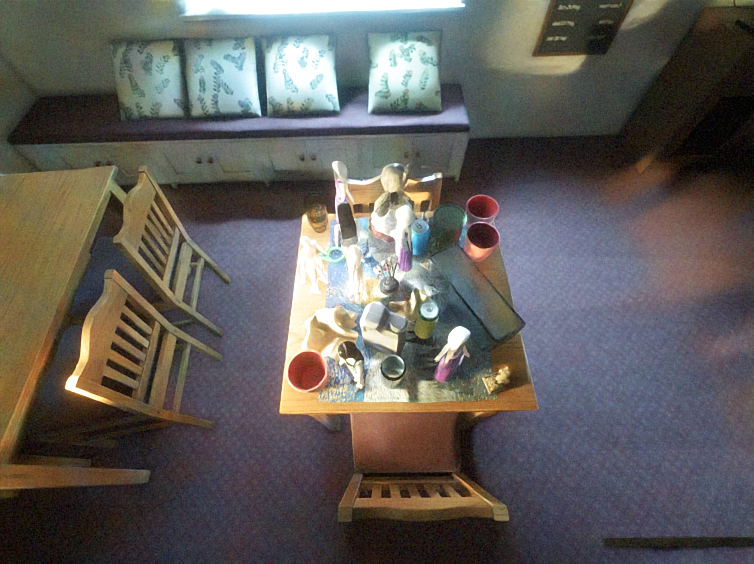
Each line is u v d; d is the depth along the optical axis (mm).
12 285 1139
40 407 1220
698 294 1870
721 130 2202
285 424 1594
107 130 2013
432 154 2151
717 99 1864
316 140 2045
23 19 1873
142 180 1248
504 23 1910
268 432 1578
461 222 1075
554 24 1902
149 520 1421
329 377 957
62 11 1843
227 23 1899
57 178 1392
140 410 1154
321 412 914
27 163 2168
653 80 2195
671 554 1321
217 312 1894
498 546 1348
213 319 1873
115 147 2076
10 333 1052
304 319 1049
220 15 1843
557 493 1430
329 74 1951
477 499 778
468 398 919
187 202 2314
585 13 1858
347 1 1874
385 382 889
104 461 1537
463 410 906
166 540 1385
